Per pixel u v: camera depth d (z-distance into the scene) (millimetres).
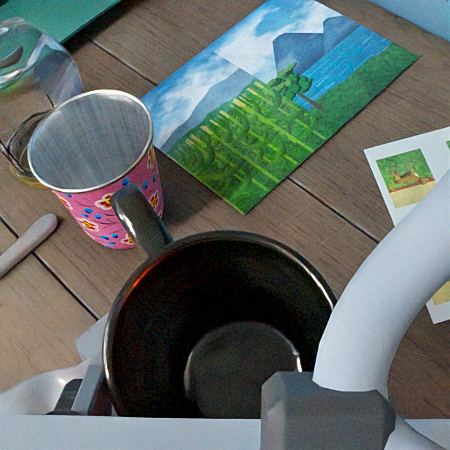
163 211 563
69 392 244
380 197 537
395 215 526
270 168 565
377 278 72
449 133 557
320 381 73
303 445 68
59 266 552
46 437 82
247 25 657
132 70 660
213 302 327
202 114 607
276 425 68
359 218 530
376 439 68
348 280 505
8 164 618
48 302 535
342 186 548
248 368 337
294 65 620
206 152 584
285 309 322
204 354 341
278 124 587
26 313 533
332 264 514
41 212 583
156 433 83
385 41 619
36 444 80
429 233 69
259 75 620
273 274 280
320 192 548
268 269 276
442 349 466
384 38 621
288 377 76
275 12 661
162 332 305
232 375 337
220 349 341
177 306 303
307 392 70
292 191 553
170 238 273
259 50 637
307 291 263
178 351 336
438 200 67
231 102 609
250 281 302
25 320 530
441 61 600
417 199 530
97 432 83
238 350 340
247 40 646
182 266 269
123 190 280
